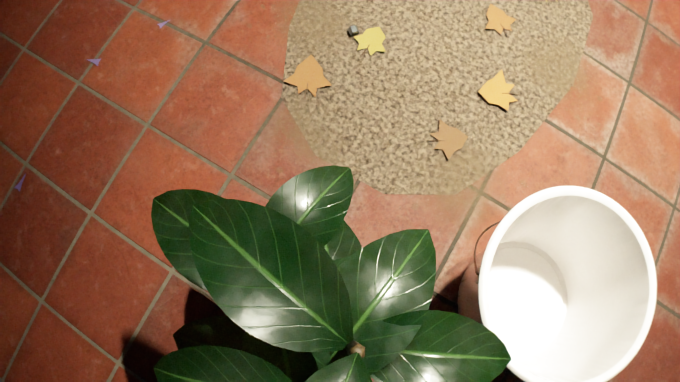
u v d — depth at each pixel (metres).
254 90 1.000
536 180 0.960
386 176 0.960
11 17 1.056
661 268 0.918
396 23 1.034
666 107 0.999
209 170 0.964
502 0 1.051
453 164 0.964
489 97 0.990
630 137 0.982
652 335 0.887
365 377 0.263
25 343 0.885
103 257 0.926
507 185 0.957
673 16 1.059
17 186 0.956
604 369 0.639
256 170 0.964
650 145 0.978
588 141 0.979
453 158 0.968
